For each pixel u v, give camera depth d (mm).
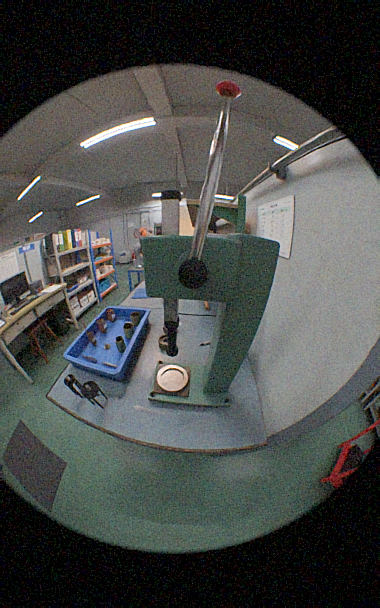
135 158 2286
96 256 2519
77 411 259
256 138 954
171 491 338
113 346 496
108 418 265
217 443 215
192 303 832
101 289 2634
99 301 2632
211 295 187
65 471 273
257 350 453
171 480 419
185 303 831
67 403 271
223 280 174
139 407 308
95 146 1090
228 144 1483
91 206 5101
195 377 377
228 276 170
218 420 271
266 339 398
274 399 272
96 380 367
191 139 1515
